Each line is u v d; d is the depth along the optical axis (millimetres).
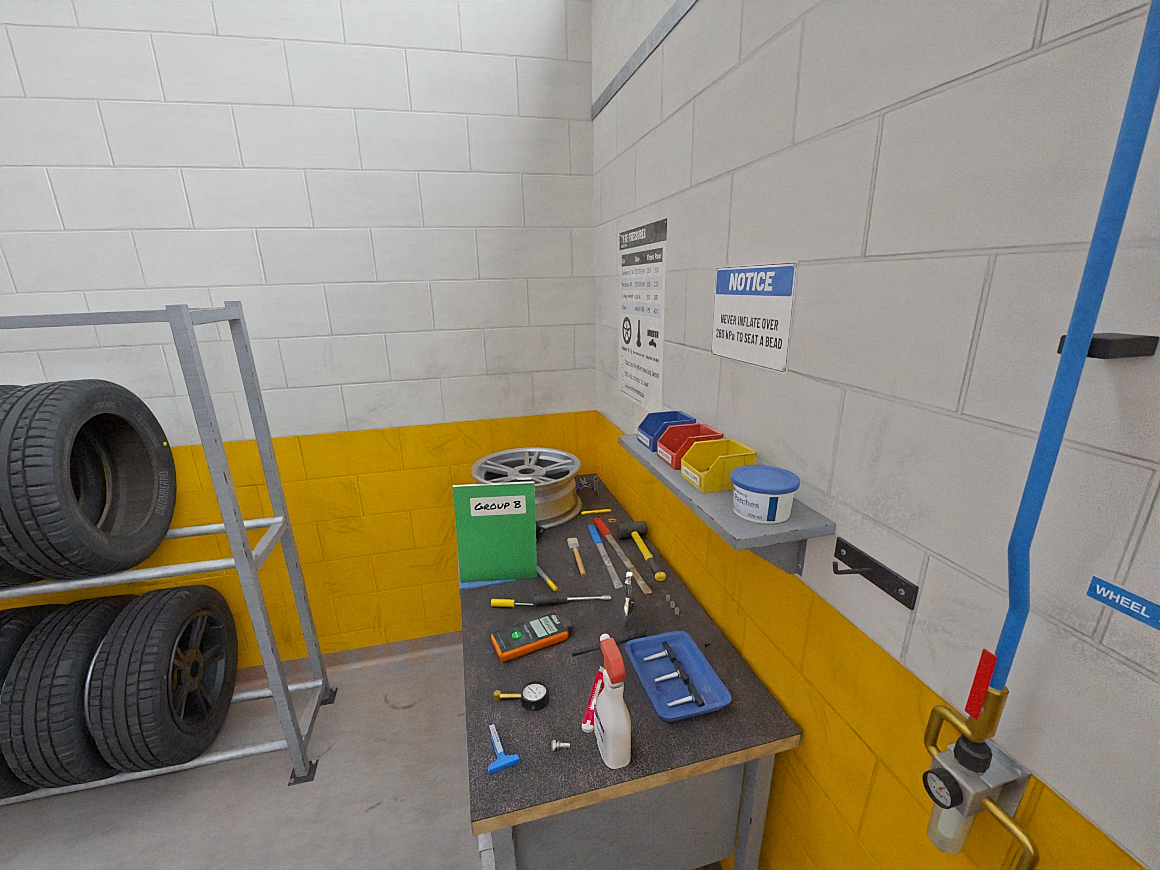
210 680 1963
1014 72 524
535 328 2137
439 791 1790
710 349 1228
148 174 1653
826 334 839
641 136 1504
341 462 2102
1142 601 463
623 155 1664
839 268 796
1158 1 355
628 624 1308
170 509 1797
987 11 542
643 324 1638
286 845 1617
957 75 582
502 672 1154
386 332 1993
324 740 2004
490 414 2201
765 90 926
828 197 803
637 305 1674
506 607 1389
